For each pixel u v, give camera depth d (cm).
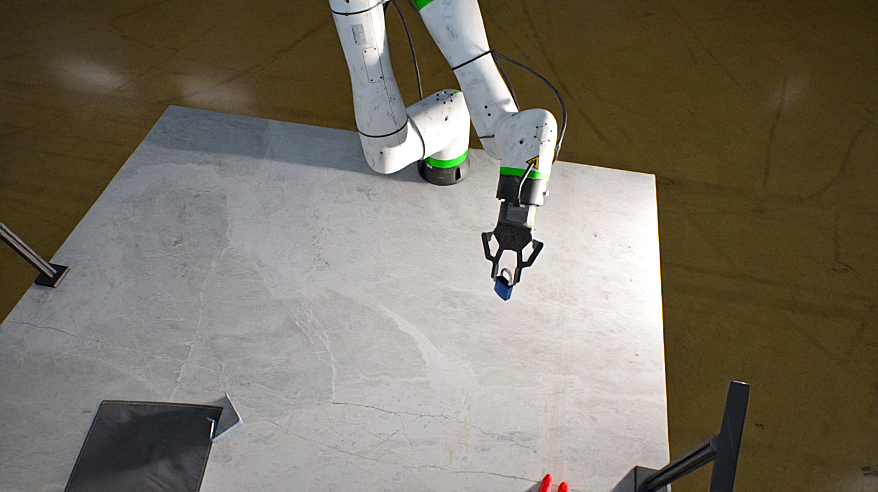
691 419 193.9
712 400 198.0
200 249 136.2
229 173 152.0
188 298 127.7
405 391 113.6
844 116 290.5
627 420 109.6
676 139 280.9
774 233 243.7
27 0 368.5
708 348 210.3
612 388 113.6
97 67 322.4
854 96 300.4
